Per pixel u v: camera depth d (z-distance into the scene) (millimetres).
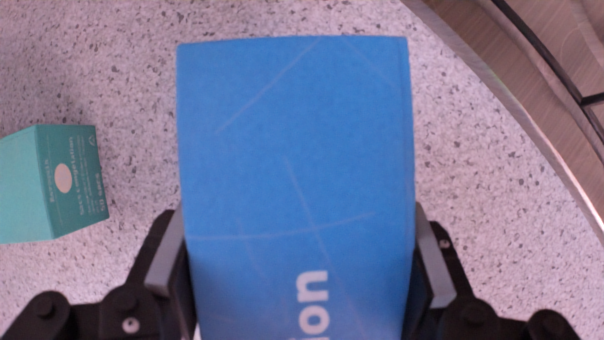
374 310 83
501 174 171
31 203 130
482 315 63
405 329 83
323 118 79
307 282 81
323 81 78
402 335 84
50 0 174
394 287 83
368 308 83
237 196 78
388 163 81
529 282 176
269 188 79
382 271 83
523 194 172
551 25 159
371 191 81
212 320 80
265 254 80
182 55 75
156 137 178
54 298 59
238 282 80
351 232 81
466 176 173
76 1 173
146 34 173
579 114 163
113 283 187
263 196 79
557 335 57
